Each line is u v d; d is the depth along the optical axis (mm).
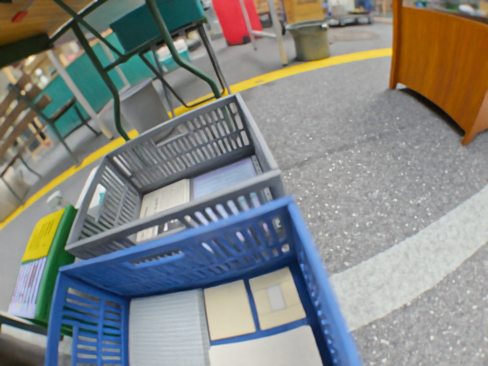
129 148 551
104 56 1896
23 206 1331
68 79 906
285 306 344
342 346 125
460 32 267
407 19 442
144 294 419
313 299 313
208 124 562
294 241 317
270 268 410
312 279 245
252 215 245
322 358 259
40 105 912
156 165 623
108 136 1292
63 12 296
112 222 492
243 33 2061
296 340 284
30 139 1064
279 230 401
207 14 3483
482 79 269
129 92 923
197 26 587
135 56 2033
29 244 371
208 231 251
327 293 159
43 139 2564
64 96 2045
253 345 298
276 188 298
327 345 267
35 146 2419
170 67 2323
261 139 337
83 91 2112
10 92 706
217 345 325
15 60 238
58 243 337
